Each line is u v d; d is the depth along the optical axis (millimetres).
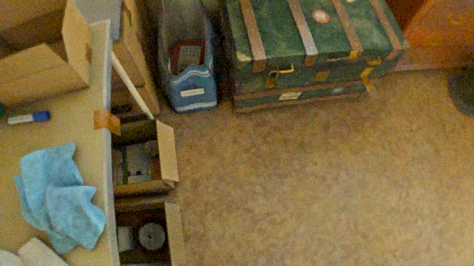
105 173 552
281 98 1299
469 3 857
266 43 971
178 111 1394
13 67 457
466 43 1181
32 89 557
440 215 1225
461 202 1241
